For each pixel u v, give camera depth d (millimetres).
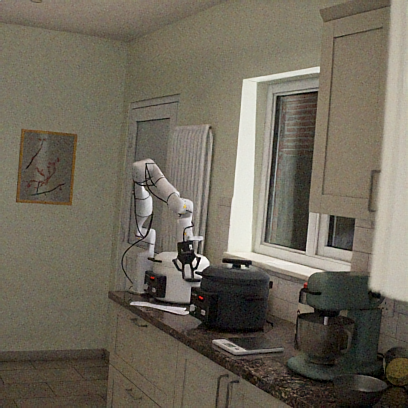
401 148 555
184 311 2966
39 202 4781
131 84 4902
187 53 4048
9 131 4647
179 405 2592
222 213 3530
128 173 4882
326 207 2245
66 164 4867
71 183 4885
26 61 4658
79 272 4991
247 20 3404
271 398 2013
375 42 2055
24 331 4820
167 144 4316
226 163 3535
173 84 4211
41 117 4750
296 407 1844
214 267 2704
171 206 2872
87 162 4948
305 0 2937
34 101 4714
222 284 2623
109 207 5063
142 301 3120
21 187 4721
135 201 3126
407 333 2262
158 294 3087
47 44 4719
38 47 4689
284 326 2809
